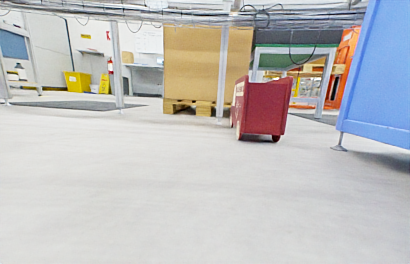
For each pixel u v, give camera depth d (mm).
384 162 688
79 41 5720
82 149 636
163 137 852
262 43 1818
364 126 666
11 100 2058
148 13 1098
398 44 598
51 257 244
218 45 1623
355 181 509
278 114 803
